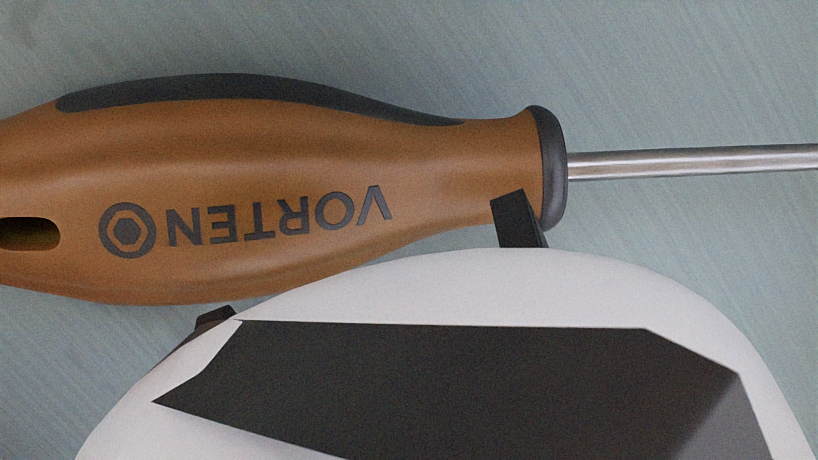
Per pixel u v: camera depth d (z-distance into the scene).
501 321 0.076
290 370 0.069
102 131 0.137
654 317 0.078
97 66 0.159
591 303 0.078
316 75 0.166
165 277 0.141
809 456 0.074
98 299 0.148
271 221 0.140
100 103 0.140
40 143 0.138
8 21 0.153
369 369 0.061
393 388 0.057
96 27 0.156
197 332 0.095
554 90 0.174
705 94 0.179
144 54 0.160
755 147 0.162
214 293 0.148
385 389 0.057
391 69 0.168
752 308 0.198
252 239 0.140
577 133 0.178
